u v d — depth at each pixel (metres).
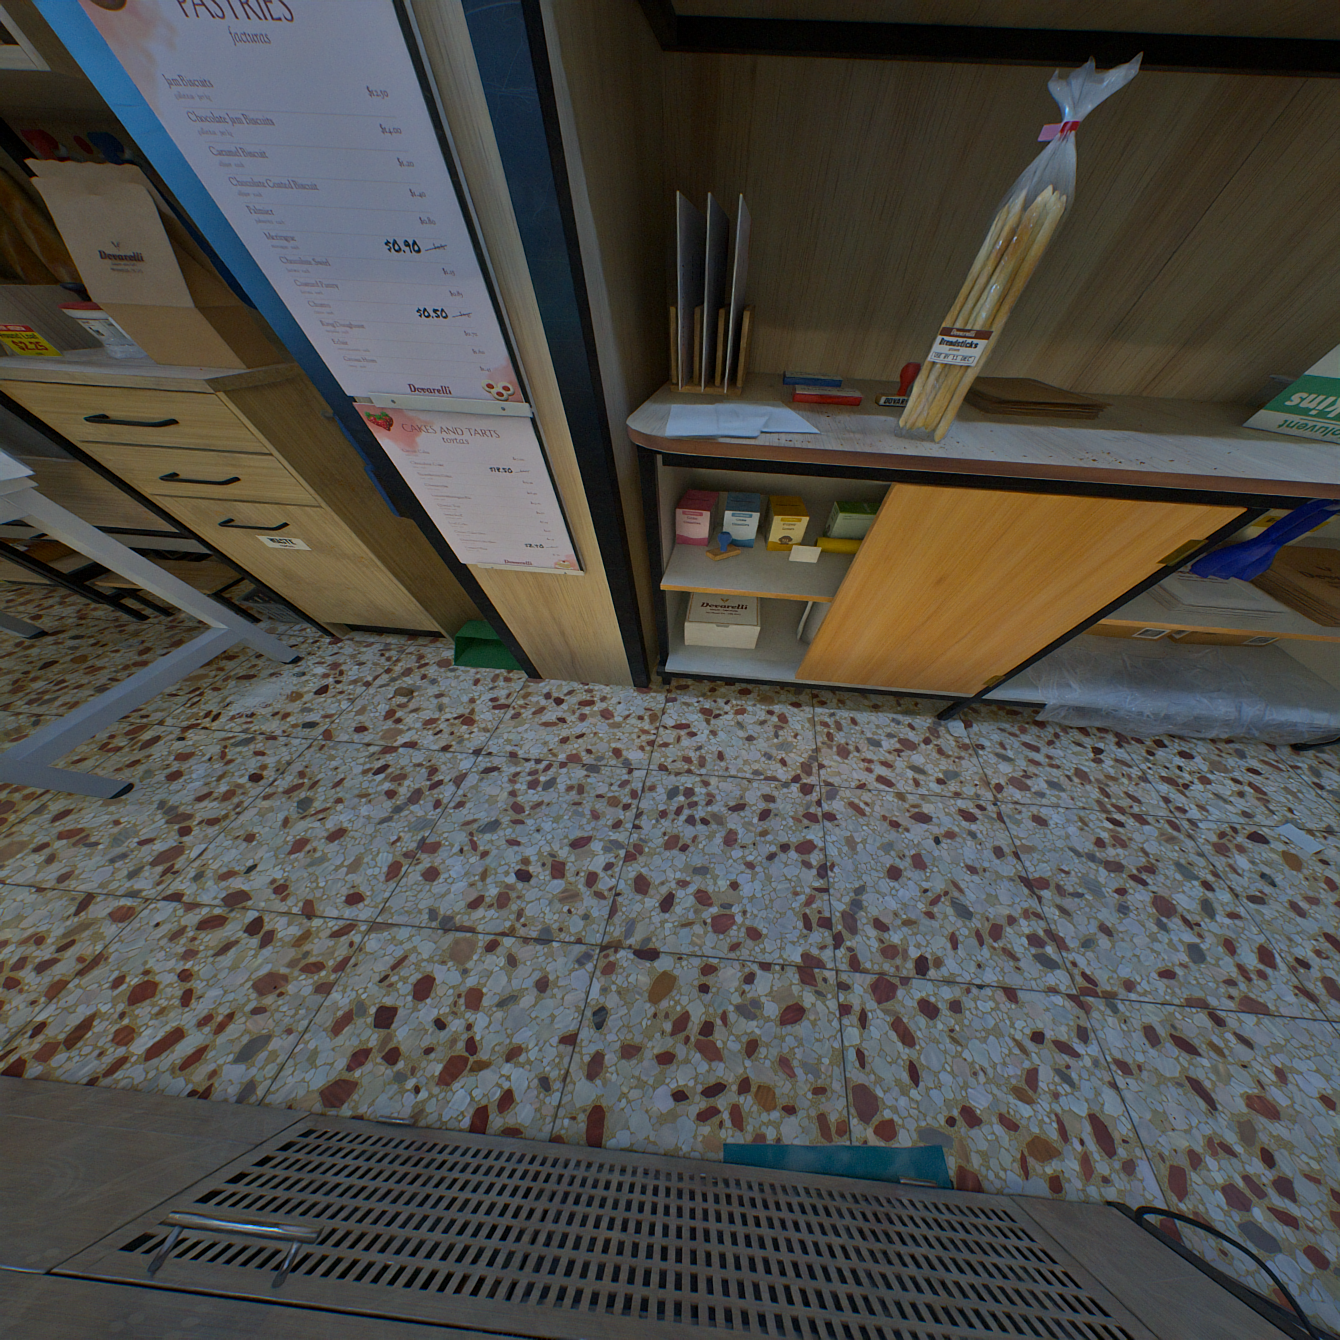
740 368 0.674
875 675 1.001
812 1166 0.579
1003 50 0.525
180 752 1.023
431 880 0.834
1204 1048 0.694
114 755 1.009
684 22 0.527
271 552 0.999
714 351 0.728
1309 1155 0.610
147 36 0.302
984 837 0.948
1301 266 0.682
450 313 0.436
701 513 0.848
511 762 1.041
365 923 0.775
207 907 0.783
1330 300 0.715
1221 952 0.798
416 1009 0.689
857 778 1.048
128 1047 0.642
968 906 0.840
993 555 0.641
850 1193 0.516
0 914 0.762
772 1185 0.519
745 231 0.580
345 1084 0.623
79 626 1.344
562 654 1.109
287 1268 0.343
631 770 1.038
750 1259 0.416
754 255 0.728
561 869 0.859
